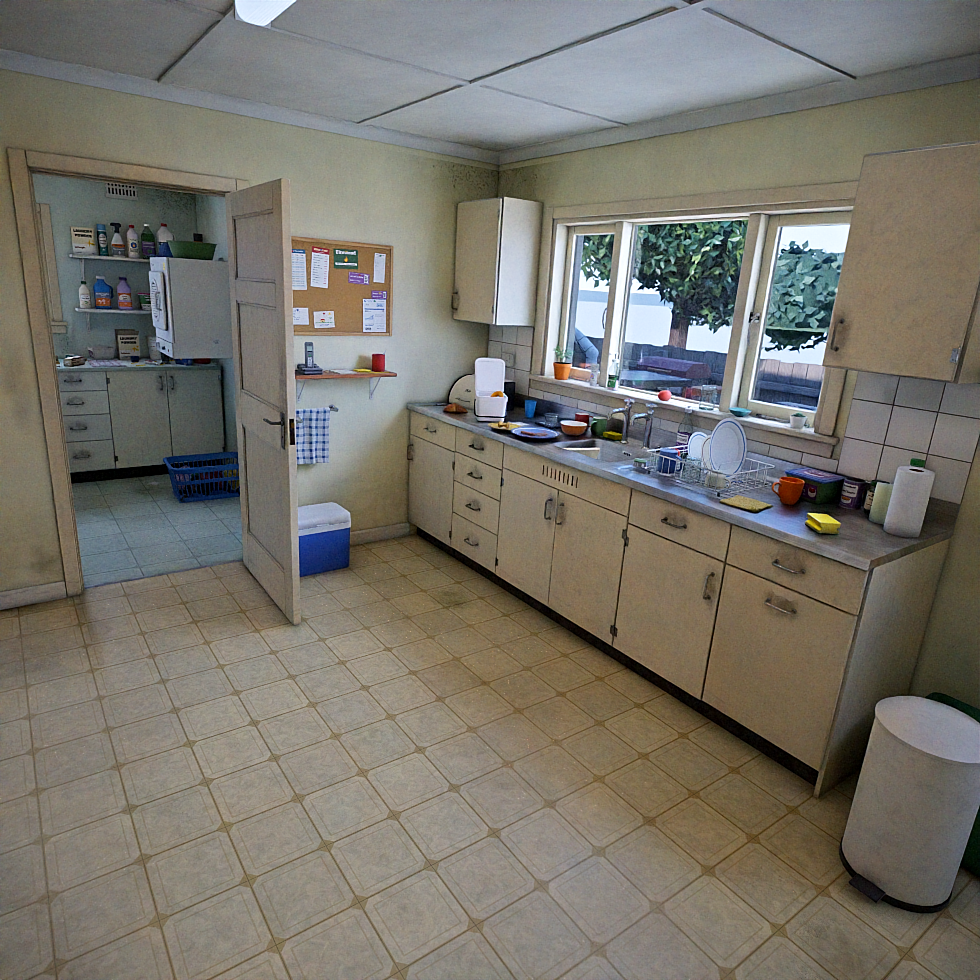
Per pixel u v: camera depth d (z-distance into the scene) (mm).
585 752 2491
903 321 2169
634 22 2055
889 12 1886
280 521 3259
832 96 2539
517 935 1768
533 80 2684
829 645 2204
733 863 2037
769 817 2229
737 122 2878
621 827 2149
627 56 2354
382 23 2189
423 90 2914
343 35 2317
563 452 3212
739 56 2290
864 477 2621
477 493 3779
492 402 3808
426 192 3969
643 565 2827
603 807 2229
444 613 3486
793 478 2614
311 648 3080
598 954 1730
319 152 3557
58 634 3069
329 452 4054
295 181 3526
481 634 3297
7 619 3171
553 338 4058
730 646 2521
